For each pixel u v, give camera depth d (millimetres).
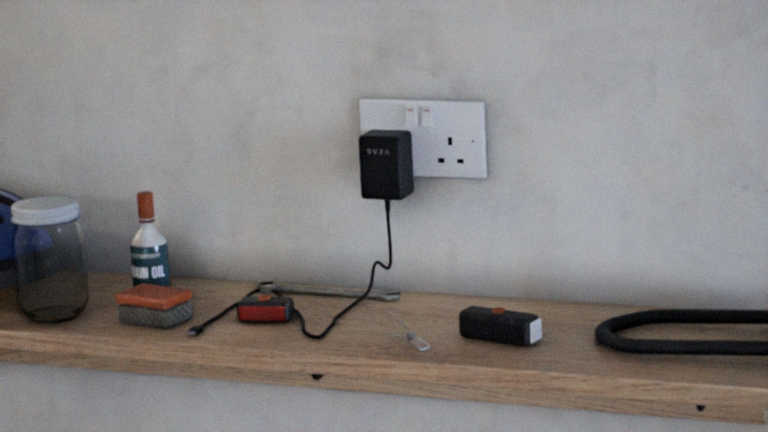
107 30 2215
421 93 2091
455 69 2070
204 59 2178
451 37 2062
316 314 2081
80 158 2271
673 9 1966
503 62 2048
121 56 2217
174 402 2306
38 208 2067
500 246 2101
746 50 1949
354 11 2096
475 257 2115
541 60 2031
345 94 2124
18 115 2288
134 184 2252
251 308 2051
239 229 2215
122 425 2342
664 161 2009
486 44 2050
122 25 2206
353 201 2153
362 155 2078
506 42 2041
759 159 1971
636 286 2054
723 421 2041
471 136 2072
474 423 2165
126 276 2271
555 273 2085
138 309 2063
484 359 1902
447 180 2105
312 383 2213
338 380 2200
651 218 2029
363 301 2121
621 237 2047
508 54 2043
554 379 1853
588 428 2115
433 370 1899
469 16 2049
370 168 2078
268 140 2173
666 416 2063
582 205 2054
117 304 2156
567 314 2037
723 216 2000
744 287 2011
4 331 2078
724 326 1970
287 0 2122
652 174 2017
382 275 2162
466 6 2047
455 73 2071
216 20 2160
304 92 2142
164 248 2139
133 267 2142
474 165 2079
